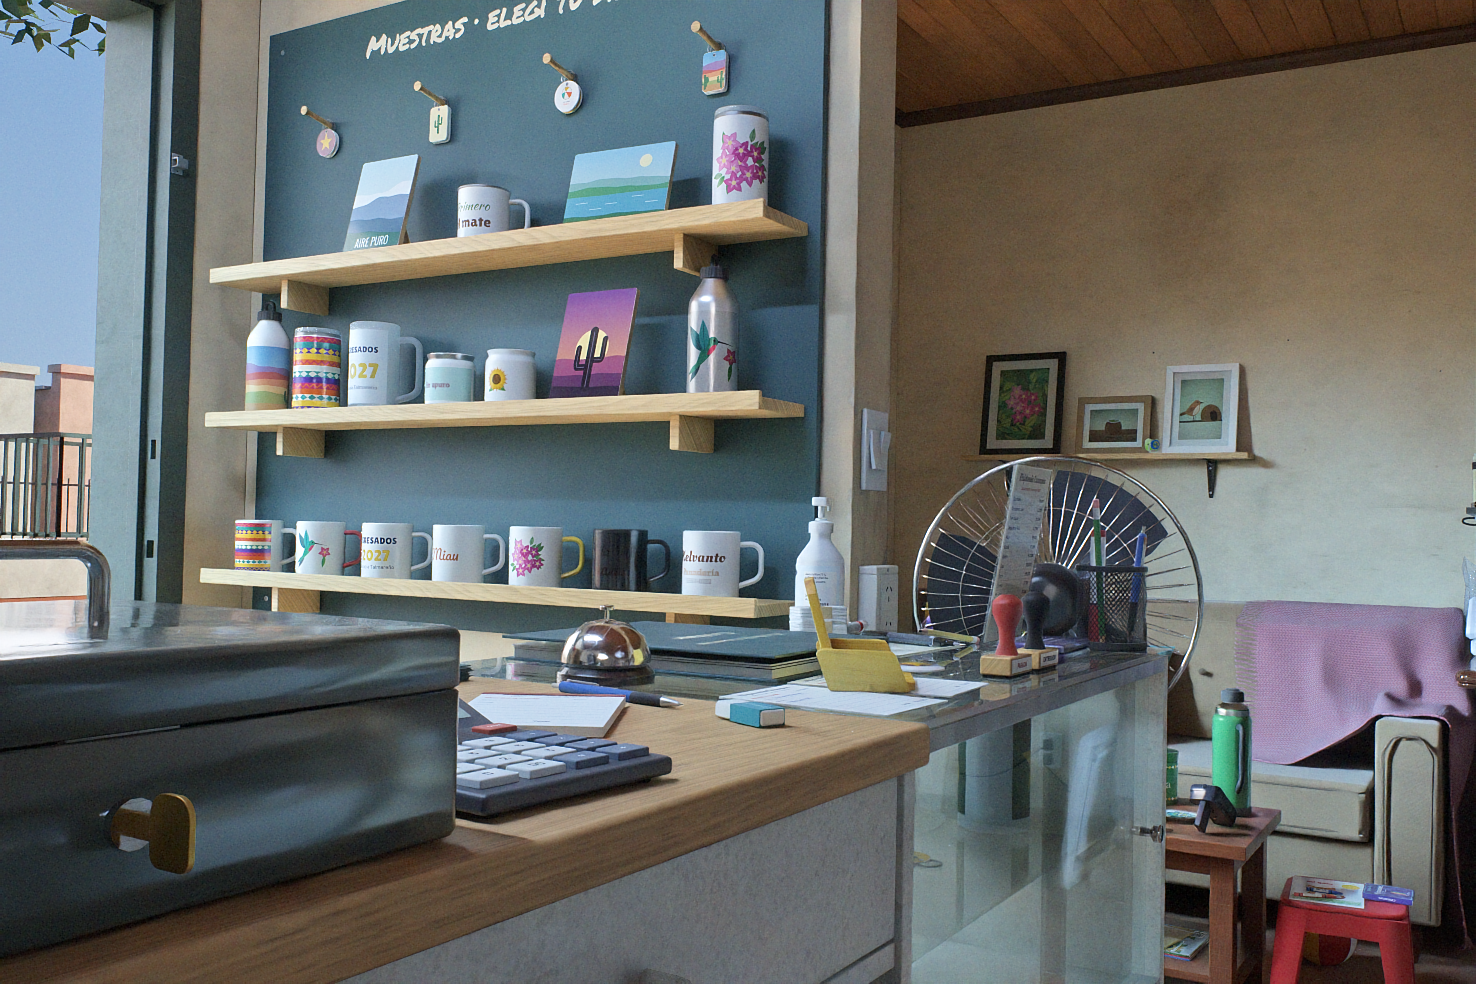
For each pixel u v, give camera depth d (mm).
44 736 396
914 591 1982
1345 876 3402
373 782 509
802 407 1854
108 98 2459
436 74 2255
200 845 443
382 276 2250
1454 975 3253
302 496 2395
